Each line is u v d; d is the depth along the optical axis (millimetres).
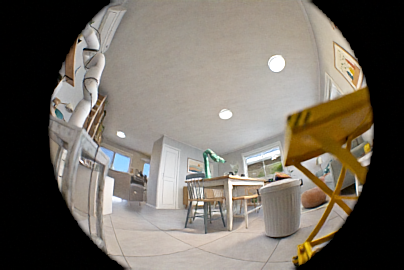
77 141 199
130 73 1817
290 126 196
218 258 459
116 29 972
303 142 340
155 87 2221
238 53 1674
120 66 1621
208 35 1406
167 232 945
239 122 3417
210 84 2259
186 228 1202
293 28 1084
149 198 3056
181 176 3765
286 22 1032
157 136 4032
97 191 350
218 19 1175
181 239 798
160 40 1391
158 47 1492
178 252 520
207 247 649
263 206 894
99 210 304
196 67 1912
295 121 194
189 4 941
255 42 1467
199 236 924
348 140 309
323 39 832
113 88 2029
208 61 1817
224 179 1454
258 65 1848
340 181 273
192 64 1854
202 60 1796
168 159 3648
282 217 677
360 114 179
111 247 272
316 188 1122
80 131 216
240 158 4871
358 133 281
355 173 93
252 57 1719
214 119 3270
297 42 1288
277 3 785
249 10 1002
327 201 942
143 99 2474
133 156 5035
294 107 2795
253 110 2956
